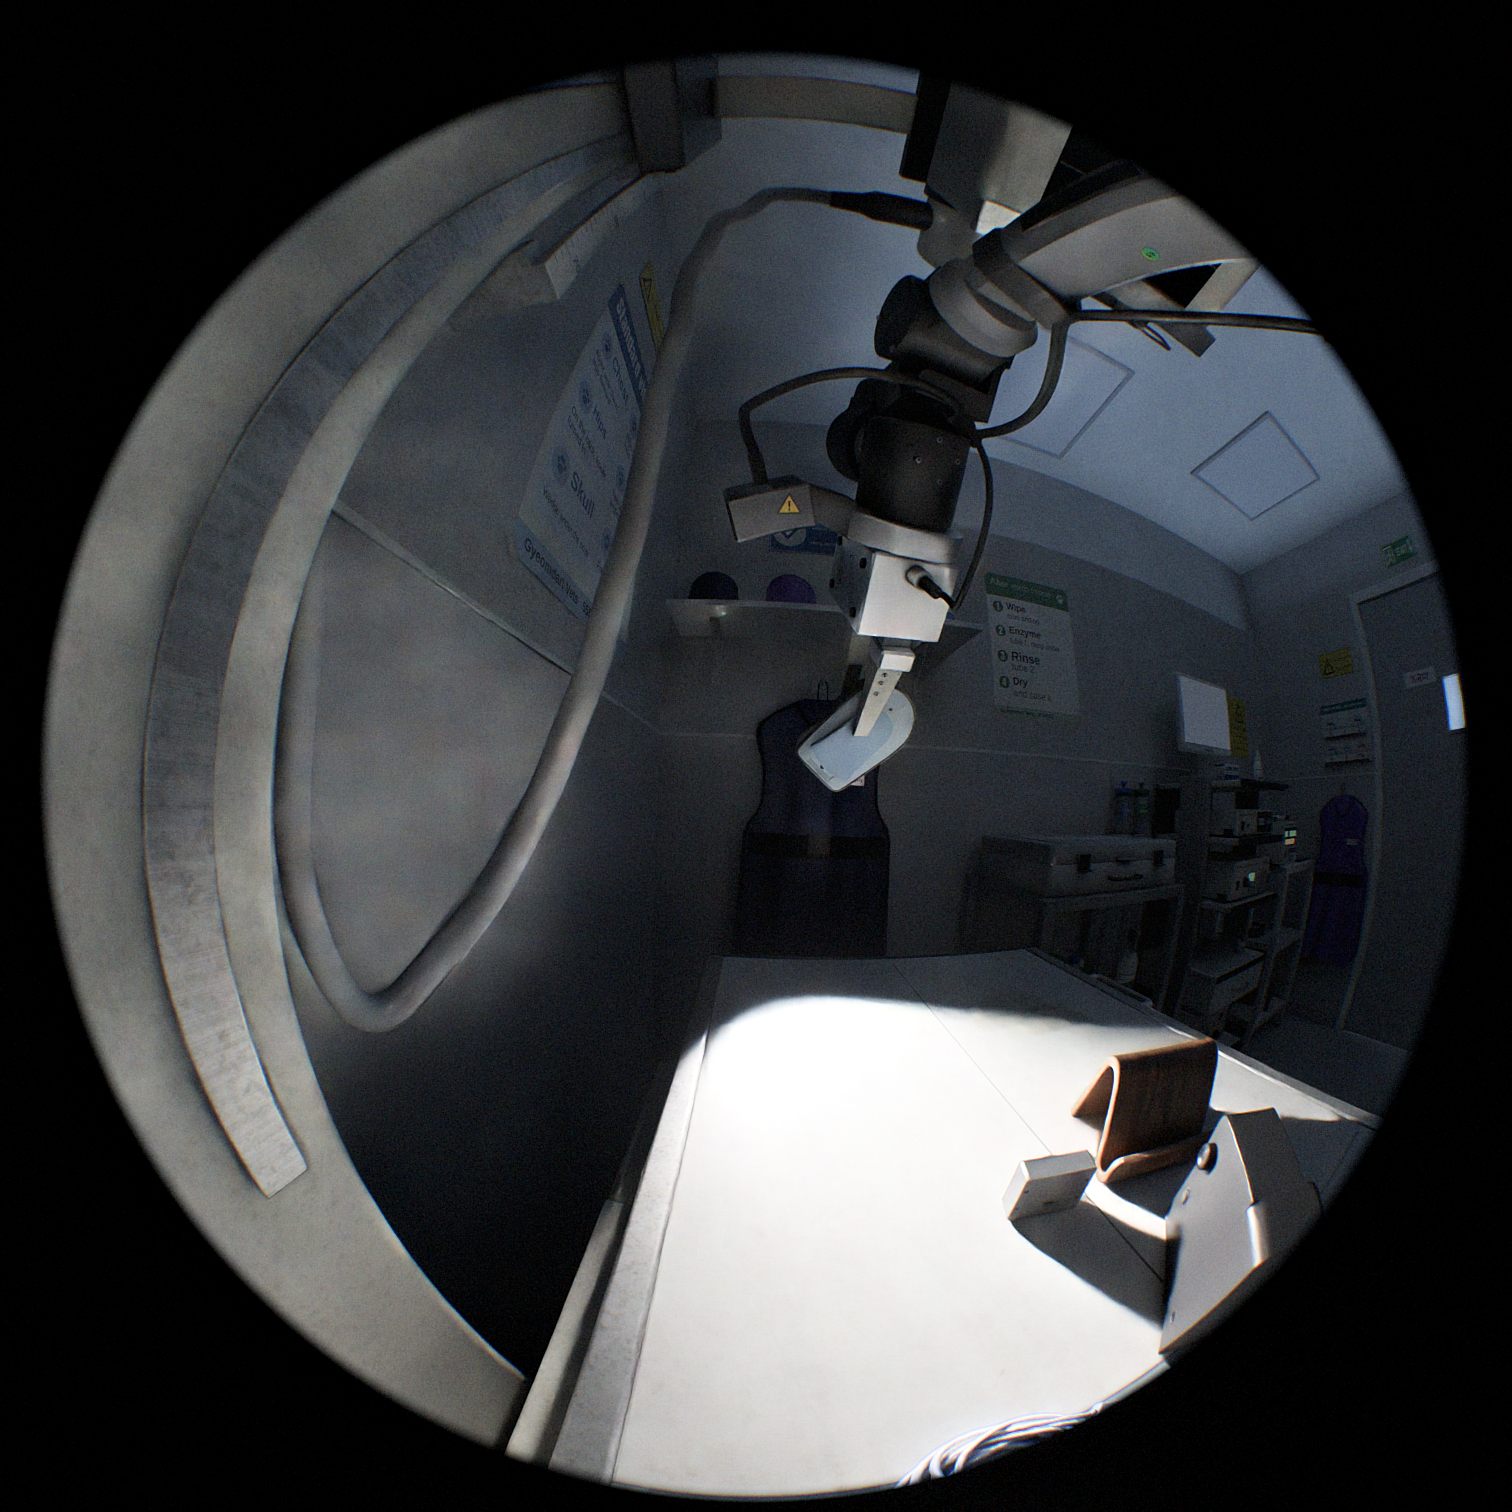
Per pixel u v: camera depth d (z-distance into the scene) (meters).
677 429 1.110
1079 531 1.362
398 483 0.226
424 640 0.305
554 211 0.085
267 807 0.071
